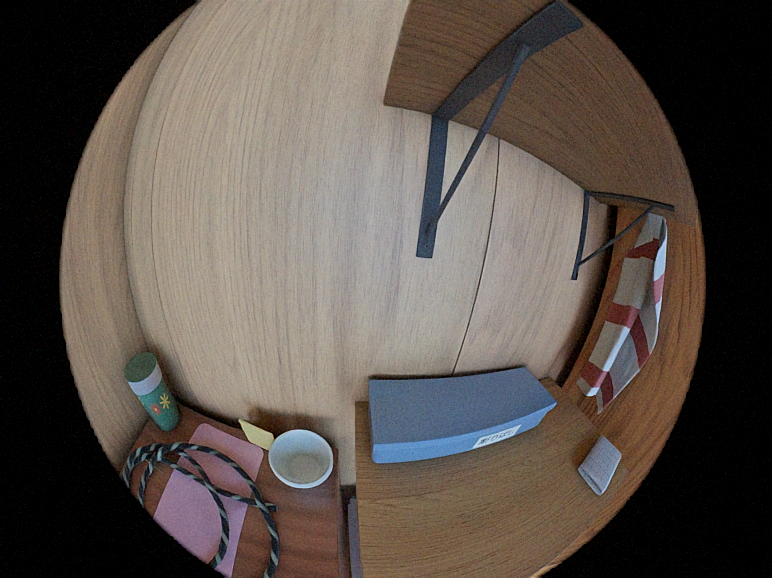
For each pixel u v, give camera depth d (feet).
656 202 0.219
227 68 0.368
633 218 0.492
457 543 0.249
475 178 0.621
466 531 0.288
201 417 0.741
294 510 0.480
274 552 0.222
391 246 0.667
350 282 0.690
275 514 0.426
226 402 0.825
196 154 0.475
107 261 0.346
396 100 0.482
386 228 0.648
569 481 0.314
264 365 0.762
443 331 0.788
